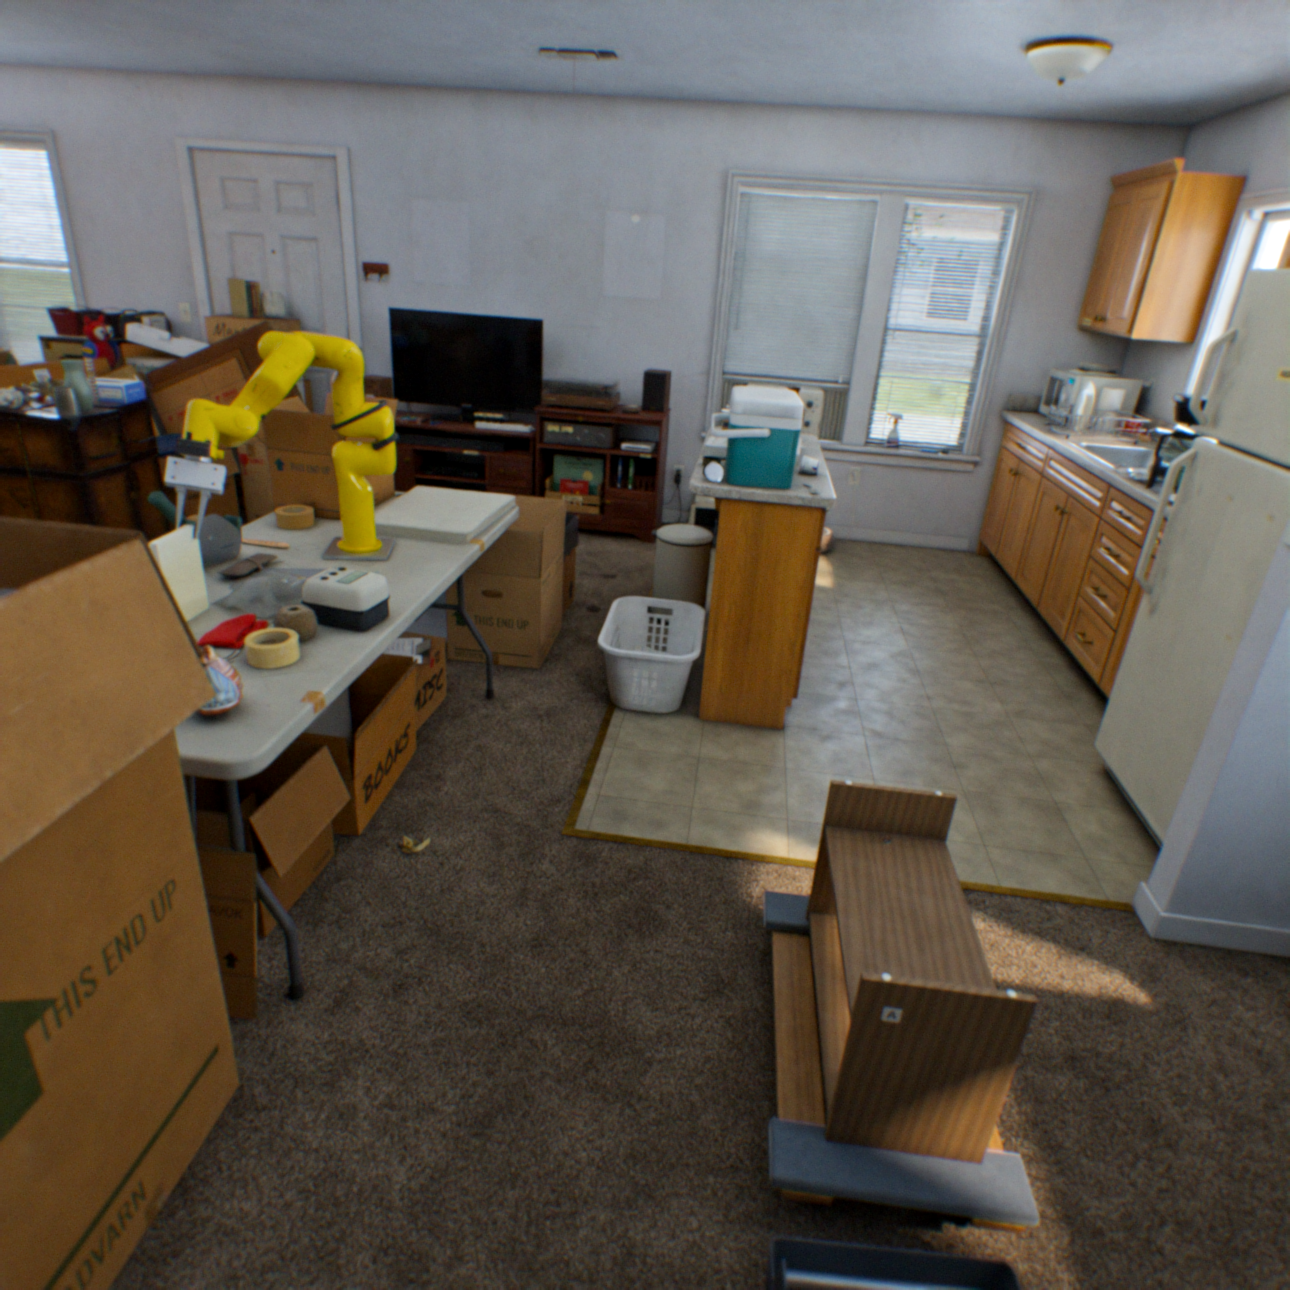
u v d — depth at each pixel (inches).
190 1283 55.02
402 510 111.41
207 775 58.80
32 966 44.76
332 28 146.38
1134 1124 69.87
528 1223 59.53
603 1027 75.38
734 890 92.92
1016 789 115.29
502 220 200.60
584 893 91.19
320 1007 75.24
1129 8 107.77
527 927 85.86
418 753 114.08
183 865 56.94
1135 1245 60.87
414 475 208.28
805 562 115.55
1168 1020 80.19
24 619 40.96
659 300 203.15
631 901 90.30
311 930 83.54
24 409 140.60
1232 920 88.43
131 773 50.76
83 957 48.44
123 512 149.49
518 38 144.24
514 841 98.23
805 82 161.98
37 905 44.63
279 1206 59.52
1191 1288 58.54
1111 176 180.88
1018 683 146.40
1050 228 186.77
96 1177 51.67
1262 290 91.99
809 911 80.83
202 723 62.42
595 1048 73.19
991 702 139.01
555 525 138.84
